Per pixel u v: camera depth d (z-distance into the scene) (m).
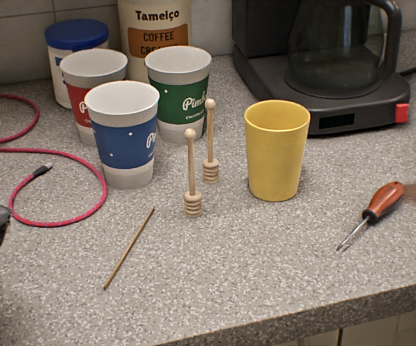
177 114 0.869
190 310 0.639
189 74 0.835
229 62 1.124
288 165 0.755
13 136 0.912
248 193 0.801
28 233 0.741
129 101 0.819
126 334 0.614
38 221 0.760
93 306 0.645
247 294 0.656
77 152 0.885
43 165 0.844
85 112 0.862
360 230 0.738
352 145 0.891
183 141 0.898
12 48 1.036
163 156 0.874
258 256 0.704
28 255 0.710
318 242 0.722
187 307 0.642
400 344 0.794
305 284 0.667
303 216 0.761
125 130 0.755
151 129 0.777
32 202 0.791
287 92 0.923
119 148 0.771
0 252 0.714
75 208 0.780
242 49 1.026
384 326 0.754
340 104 0.890
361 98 0.903
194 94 0.857
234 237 0.731
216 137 0.914
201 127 0.907
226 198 0.793
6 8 1.001
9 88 1.051
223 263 0.695
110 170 0.798
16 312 0.639
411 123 0.940
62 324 0.625
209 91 1.033
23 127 0.944
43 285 0.670
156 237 0.733
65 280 0.676
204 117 0.962
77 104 0.860
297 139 0.738
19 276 0.682
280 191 0.776
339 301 0.647
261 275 0.679
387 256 0.701
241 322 0.625
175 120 0.876
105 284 0.661
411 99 1.002
